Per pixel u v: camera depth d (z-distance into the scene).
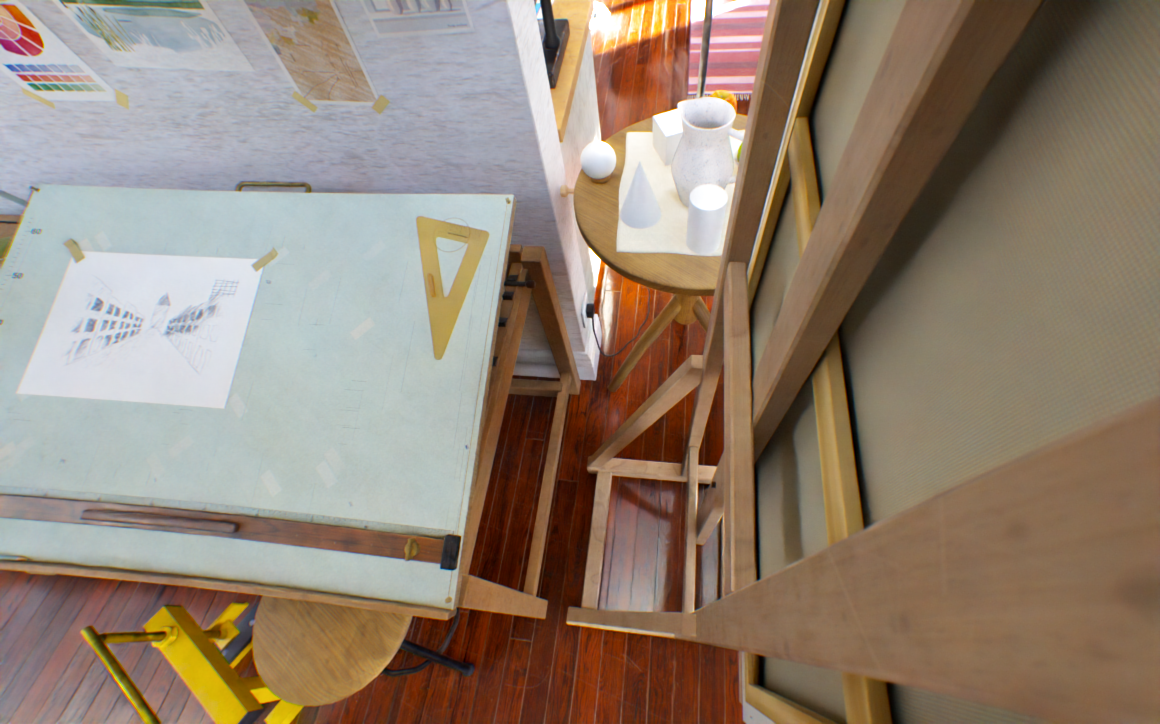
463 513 0.793
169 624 1.169
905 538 0.137
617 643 1.371
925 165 0.235
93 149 1.115
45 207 1.055
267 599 1.008
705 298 1.917
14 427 0.930
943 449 0.255
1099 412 0.168
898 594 0.139
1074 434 0.086
